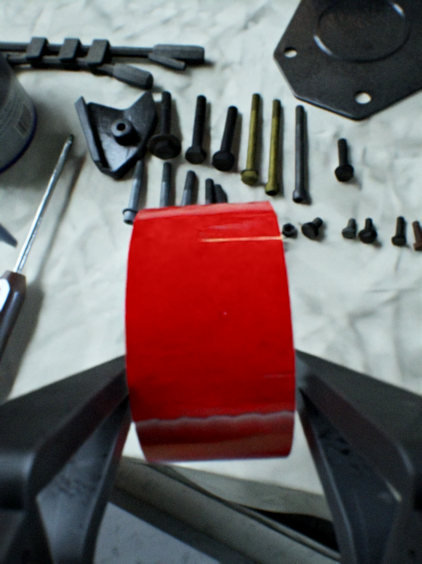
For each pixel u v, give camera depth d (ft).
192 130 1.199
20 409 0.278
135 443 0.924
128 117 1.191
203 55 1.249
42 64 1.319
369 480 0.331
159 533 2.397
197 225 0.419
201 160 1.136
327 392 0.330
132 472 2.829
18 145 1.202
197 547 2.386
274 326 0.360
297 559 2.557
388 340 0.943
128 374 0.365
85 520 0.310
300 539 2.638
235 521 2.663
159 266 0.384
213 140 1.179
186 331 0.363
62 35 1.388
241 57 1.269
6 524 0.211
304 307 0.990
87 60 1.263
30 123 1.228
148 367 0.364
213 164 1.110
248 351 0.360
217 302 0.367
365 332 0.954
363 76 1.177
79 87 1.303
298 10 1.288
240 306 0.365
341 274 1.006
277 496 1.274
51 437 0.243
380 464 0.246
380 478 0.333
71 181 1.187
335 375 0.347
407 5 1.246
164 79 1.274
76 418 0.278
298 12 1.286
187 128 1.203
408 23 1.214
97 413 0.317
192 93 1.244
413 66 1.169
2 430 0.246
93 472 0.341
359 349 0.943
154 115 1.184
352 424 0.284
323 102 1.163
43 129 1.262
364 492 0.323
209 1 1.363
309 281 1.010
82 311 1.050
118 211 1.136
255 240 0.396
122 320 1.030
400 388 0.309
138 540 2.397
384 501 0.317
